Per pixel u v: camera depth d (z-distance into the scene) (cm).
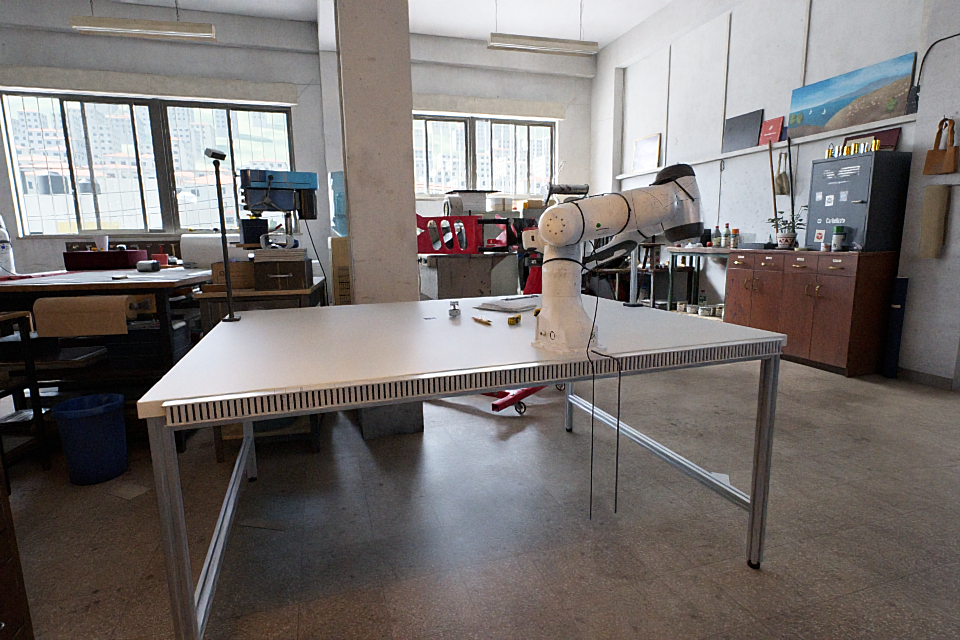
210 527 193.0
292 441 273.7
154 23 483.4
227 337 161.7
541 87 722.6
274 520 197.0
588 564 167.6
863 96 391.0
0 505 104.8
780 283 420.9
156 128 592.2
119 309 229.0
